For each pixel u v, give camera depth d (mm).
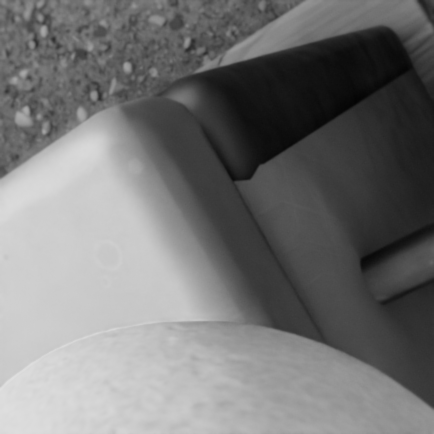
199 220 231
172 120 244
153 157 229
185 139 244
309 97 352
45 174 236
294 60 361
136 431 78
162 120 239
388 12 606
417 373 315
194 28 1085
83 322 242
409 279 306
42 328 248
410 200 418
